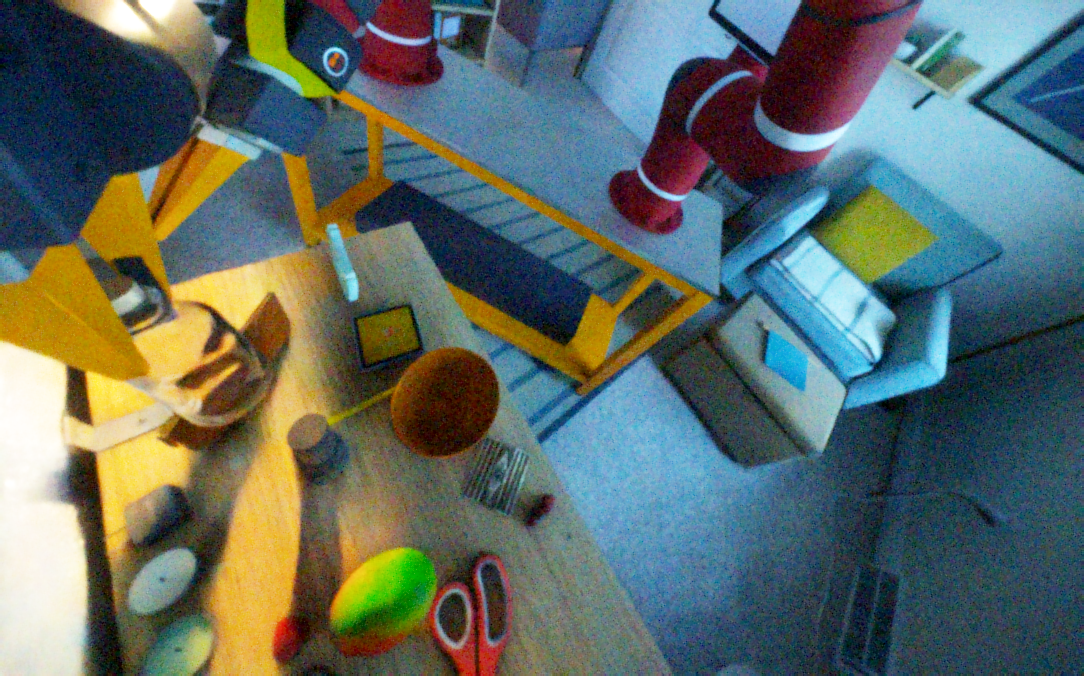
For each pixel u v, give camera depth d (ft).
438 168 5.849
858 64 1.053
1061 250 4.978
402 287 1.737
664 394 4.820
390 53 2.641
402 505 1.250
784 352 4.213
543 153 2.855
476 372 1.527
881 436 5.817
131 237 0.499
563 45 8.481
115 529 0.999
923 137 5.656
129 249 0.508
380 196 4.121
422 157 5.870
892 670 3.424
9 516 0.827
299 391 1.340
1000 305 5.555
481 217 5.540
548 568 1.290
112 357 0.438
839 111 1.225
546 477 1.464
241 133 0.957
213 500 1.098
